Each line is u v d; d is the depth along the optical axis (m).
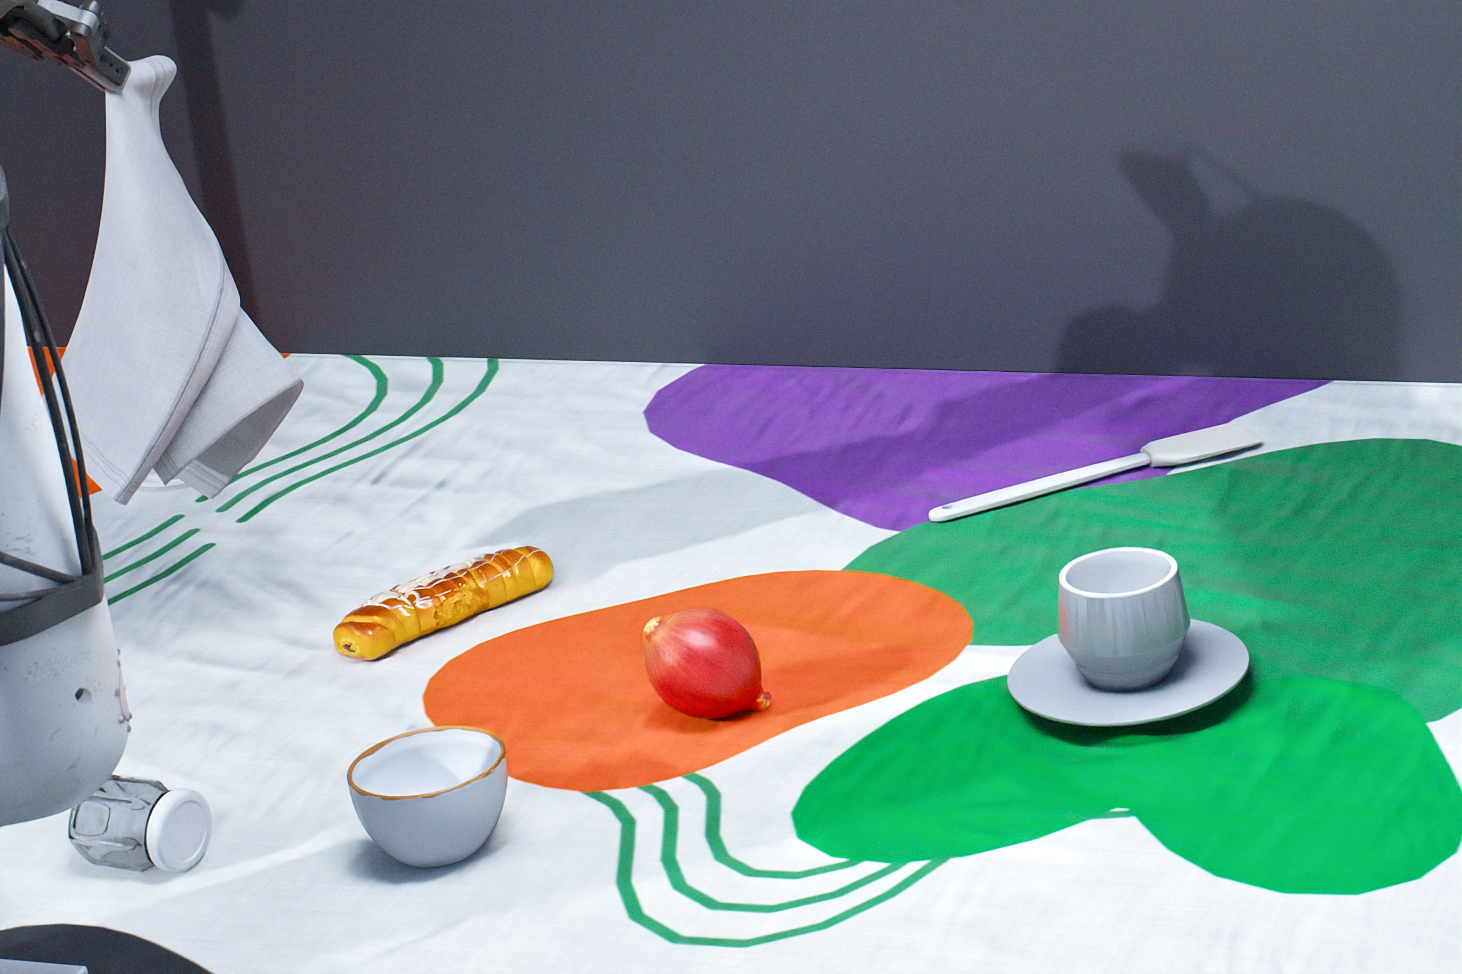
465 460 2.906
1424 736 2.288
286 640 2.591
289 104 3.123
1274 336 2.911
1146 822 2.209
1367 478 2.704
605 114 3.033
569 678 2.486
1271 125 2.859
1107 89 2.891
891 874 2.174
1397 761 2.258
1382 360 2.890
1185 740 2.312
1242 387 2.910
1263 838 2.176
